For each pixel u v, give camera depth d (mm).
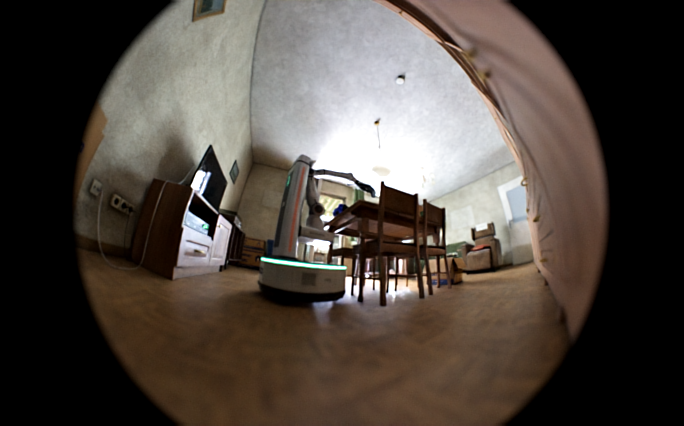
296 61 1352
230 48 684
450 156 2780
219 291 629
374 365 238
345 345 345
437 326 412
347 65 1428
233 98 1326
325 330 450
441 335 333
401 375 186
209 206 907
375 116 2209
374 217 1227
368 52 1225
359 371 217
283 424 59
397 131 2448
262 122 2331
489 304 466
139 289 179
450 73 1206
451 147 2530
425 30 514
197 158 1085
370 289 1563
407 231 1793
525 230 1783
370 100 1932
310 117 2298
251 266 2483
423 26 452
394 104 1937
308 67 1453
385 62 1326
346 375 203
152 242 432
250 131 2493
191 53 335
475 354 171
